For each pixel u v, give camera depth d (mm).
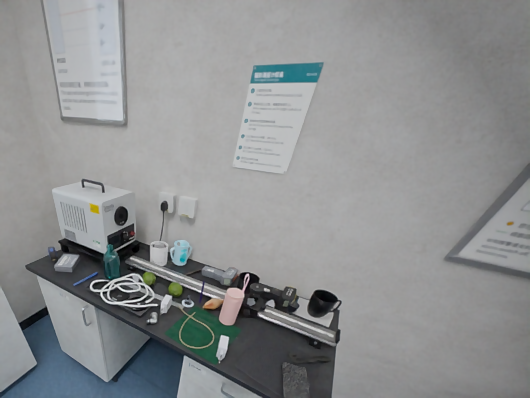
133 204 1195
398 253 821
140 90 1030
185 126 1001
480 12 535
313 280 1022
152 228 1375
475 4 534
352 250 891
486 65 562
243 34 766
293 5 679
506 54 542
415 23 587
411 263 815
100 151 1309
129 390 1565
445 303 818
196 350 823
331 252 932
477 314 786
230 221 1097
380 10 605
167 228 1316
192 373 923
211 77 868
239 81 830
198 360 805
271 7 704
